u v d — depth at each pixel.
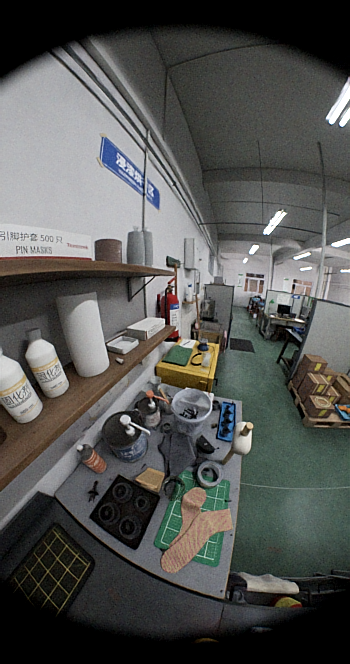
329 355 1.434
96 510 0.239
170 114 0.443
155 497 0.319
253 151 0.980
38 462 0.237
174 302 0.897
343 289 4.826
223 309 2.829
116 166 0.345
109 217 0.427
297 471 0.706
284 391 1.730
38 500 0.176
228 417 0.667
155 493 0.335
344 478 0.458
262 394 1.741
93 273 0.284
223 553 0.140
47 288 0.292
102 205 0.376
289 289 7.454
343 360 1.345
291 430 1.122
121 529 0.190
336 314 1.240
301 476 0.652
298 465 0.752
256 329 4.528
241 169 1.375
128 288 0.639
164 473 0.405
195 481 0.380
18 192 0.133
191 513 0.266
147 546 0.164
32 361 0.200
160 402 0.800
